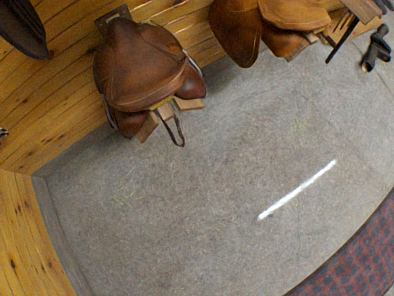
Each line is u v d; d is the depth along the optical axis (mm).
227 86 1600
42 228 1207
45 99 900
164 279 1288
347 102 1488
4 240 823
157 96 551
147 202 1432
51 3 531
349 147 1398
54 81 847
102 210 1441
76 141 1382
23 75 701
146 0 755
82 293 1175
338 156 1391
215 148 1487
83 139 1415
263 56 1647
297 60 1617
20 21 325
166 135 1541
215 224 1359
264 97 1553
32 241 1045
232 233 1334
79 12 637
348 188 1324
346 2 816
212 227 1356
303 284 1188
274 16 671
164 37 739
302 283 1191
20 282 758
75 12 626
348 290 1118
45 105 931
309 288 1173
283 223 1318
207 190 1420
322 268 1200
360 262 1165
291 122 1487
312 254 1239
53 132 1147
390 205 1238
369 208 1264
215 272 1276
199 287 1257
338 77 1550
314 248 1249
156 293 1264
